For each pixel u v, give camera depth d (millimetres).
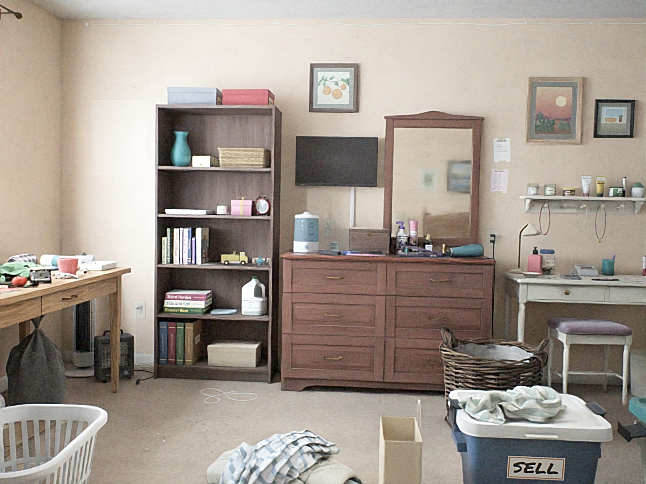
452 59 4024
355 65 4053
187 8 3927
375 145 4009
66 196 4272
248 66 4130
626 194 3982
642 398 2444
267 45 4113
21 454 2725
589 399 3711
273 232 3876
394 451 2212
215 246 4181
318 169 4045
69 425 2198
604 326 3603
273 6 3853
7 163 3631
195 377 3961
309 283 3695
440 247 4091
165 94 4183
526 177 4025
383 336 3668
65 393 3613
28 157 3852
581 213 3993
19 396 3235
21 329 3662
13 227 3708
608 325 3622
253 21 4112
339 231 4138
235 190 4151
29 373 3249
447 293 3626
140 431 3032
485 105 4022
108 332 4298
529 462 2139
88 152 4245
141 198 4232
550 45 3972
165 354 3976
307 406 3469
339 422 3219
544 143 3983
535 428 2097
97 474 2539
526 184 4027
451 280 3629
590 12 3840
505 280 4027
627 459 2811
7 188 3637
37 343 3319
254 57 4123
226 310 4067
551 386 3973
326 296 3682
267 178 4130
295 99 4116
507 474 2150
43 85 4006
